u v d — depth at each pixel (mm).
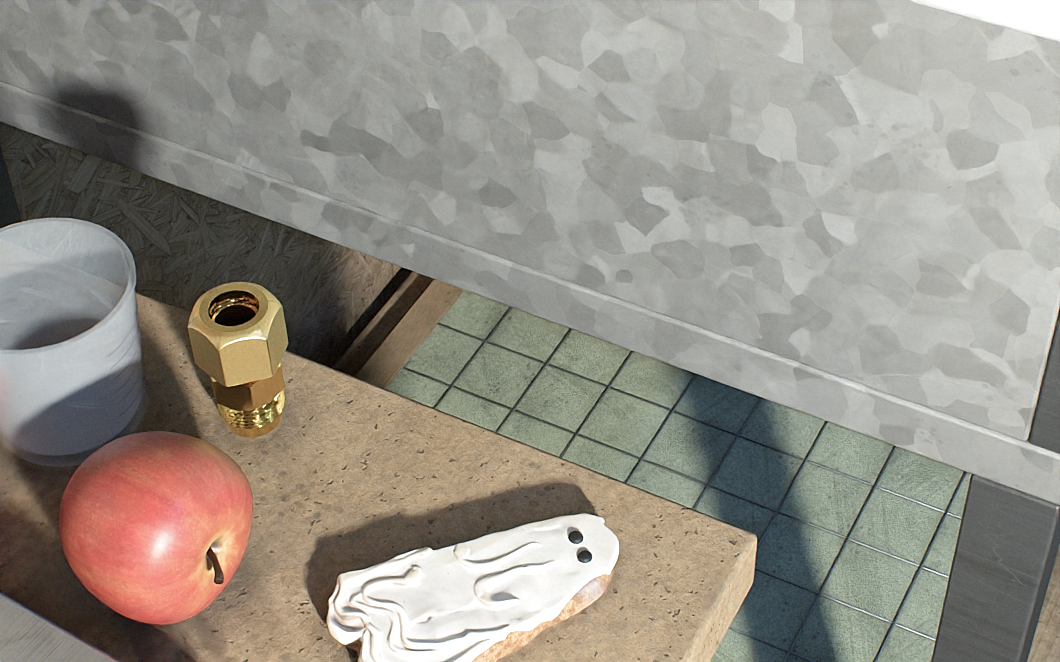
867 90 697
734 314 809
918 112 692
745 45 712
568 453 1521
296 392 748
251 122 887
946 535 1451
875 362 785
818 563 1434
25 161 1196
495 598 659
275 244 1523
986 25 654
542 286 859
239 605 673
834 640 1383
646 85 749
